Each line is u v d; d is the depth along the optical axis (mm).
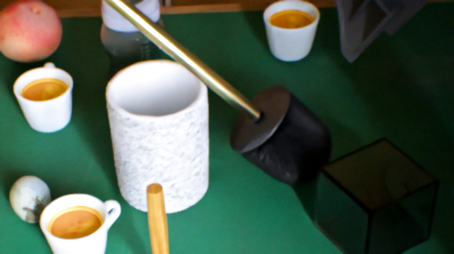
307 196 1001
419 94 1108
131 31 1051
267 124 955
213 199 1007
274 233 966
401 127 1069
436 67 1142
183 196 984
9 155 1079
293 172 1000
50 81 1111
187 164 958
